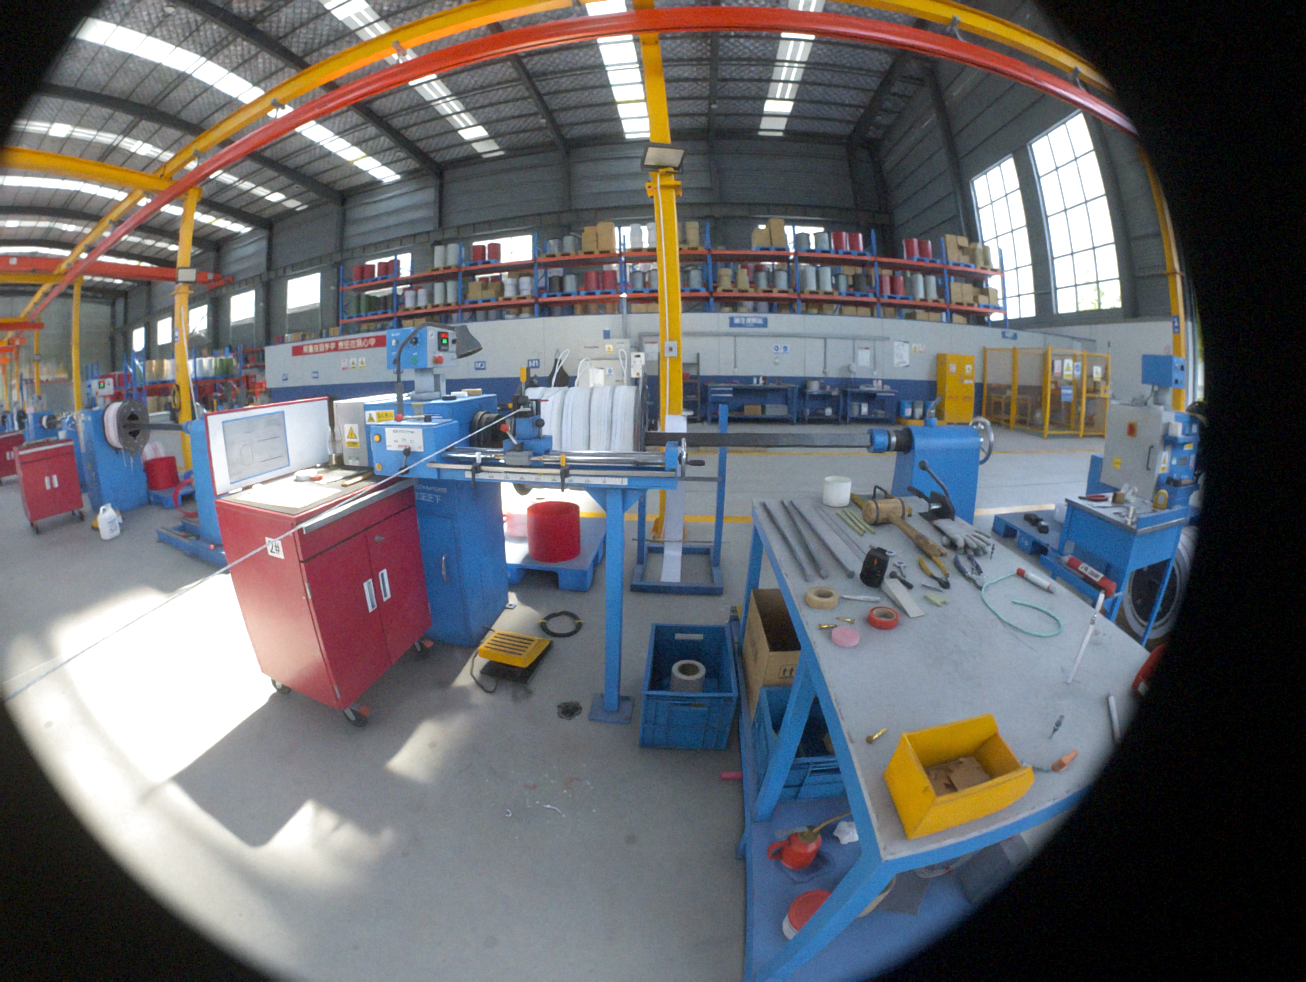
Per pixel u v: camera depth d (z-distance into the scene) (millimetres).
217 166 3326
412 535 1739
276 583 1195
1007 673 405
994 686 393
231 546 1239
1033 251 9655
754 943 420
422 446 1412
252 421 1404
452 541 1819
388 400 1992
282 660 1261
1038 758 237
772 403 9634
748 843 712
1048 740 252
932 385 8573
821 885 518
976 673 435
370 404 1848
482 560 2014
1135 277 4987
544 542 2532
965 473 1426
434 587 1877
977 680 421
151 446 4635
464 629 1872
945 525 949
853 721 432
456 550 1834
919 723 388
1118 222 4972
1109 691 244
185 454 4545
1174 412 861
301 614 1183
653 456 1322
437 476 1418
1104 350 6482
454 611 1870
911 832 231
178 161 3573
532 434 1379
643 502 2637
